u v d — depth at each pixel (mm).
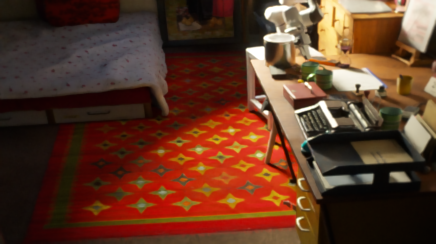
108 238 2948
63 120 4207
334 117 2622
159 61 4798
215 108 4383
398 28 3435
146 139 3952
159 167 3591
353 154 2151
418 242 2409
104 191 3359
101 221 3086
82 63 4406
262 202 3193
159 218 3090
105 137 4002
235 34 5821
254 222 3024
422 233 2380
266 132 3979
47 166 3656
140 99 4139
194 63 5332
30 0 5581
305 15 3118
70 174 3554
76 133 4078
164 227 3014
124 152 3785
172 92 4708
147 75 4079
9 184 3478
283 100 2871
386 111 2533
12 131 4154
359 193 2072
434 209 2307
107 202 3252
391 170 2020
